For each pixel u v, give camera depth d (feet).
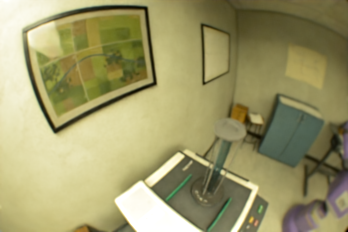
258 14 3.502
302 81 3.383
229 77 5.495
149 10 1.526
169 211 1.301
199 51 2.945
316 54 2.125
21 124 0.638
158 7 1.608
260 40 4.253
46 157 0.994
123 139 2.067
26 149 0.708
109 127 1.785
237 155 5.961
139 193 1.565
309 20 1.504
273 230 1.889
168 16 1.844
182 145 3.840
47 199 0.919
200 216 1.260
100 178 1.851
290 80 3.942
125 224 1.642
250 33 4.437
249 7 3.389
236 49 5.418
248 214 1.213
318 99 2.837
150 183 1.836
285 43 3.304
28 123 0.734
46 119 0.930
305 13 1.291
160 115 2.620
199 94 3.622
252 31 4.296
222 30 3.622
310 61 2.588
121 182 2.303
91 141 1.586
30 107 0.736
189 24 2.323
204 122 4.610
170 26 1.980
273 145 4.792
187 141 4.016
